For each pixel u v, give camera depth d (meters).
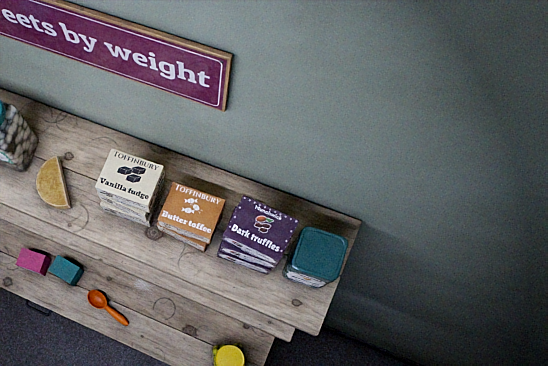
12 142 1.111
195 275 1.124
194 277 1.124
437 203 0.898
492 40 0.530
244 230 0.978
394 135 0.762
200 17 0.697
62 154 1.226
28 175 1.227
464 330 1.558
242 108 0.878
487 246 0.971
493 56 0.549
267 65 0.734
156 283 1.457
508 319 1.300
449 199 0.868
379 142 0.796
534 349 1.439
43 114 1.255
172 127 1.075
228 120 0.940
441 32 0.548
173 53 0.787
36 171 1.227
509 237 0.902
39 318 2.762
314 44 0.651
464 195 0.835
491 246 0.964
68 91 1.132
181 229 1.054
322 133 0.843
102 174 1.040
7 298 2.809
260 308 1.091
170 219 1.055
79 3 0.790
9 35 0.970
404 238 1.101
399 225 1.050
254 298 1.097
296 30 0.641
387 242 1.163
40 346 2.730
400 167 0.839
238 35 0.698
